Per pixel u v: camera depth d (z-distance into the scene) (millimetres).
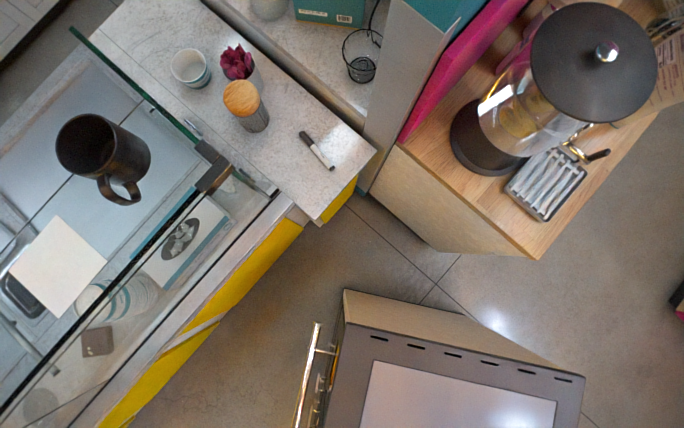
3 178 955
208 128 940
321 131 933
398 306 1453
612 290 1687
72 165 484
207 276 875
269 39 886
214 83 951
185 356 1440
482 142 751
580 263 1701
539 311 1685
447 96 862
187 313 868
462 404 845
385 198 1496
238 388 1681
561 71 487
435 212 1119
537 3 880
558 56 489
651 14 872
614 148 843
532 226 830
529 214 833
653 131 1752
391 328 954
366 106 850
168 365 1238
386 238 1731
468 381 850
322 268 1724
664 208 1716
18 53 1853
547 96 489
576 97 485
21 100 1834
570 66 486
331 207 1275
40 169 955
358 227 1738
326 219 1470
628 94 484
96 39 970
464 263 1712
